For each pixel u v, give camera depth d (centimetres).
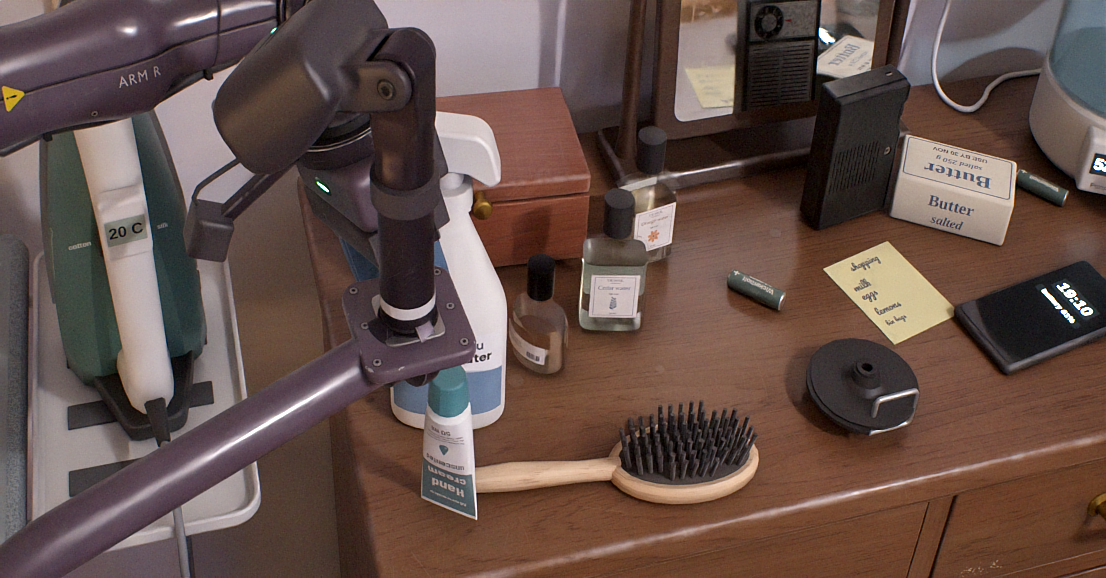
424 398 101.1
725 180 126.2
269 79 61.1
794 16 121.0
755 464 101.1
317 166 79.7
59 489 97.9
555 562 95.8
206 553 152.6
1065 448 105.9
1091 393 109.8
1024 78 141.1
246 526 152.0
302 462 148.9
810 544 105.6
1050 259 121.1
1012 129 134.7
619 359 109.7
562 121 117.3
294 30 60.6
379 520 97.3
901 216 123.4
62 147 94.4
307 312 137.2
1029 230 123.8
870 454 104.0
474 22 123.7
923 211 122.4
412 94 61.2
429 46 61.9
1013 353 111.0
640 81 132.8
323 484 151.7
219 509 97.5
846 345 109.5
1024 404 108.5
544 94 119.9
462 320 70.5
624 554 97.3
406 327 69.0
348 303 70.9
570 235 115.6
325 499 153.2
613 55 130.1
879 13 124.0
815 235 121.7
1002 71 145.6
